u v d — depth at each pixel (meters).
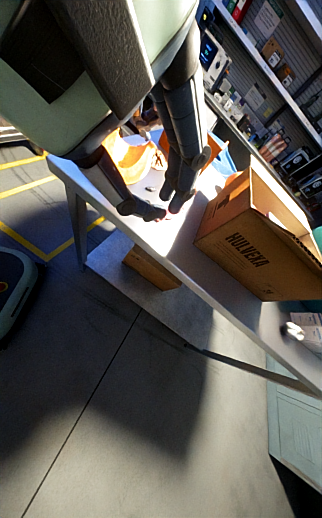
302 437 1.063
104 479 0.668
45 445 0.623
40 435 0.627
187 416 0.949
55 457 0.623
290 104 1.425
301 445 1.042
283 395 1.278
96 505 0.628
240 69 1.578
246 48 1.405
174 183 0.135
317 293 0.299
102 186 0.089
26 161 1.088
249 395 1.264
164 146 0.474
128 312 1.024
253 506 0.934
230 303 0.337
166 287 0.890
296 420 1.133
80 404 0.725
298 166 1.586
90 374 0.789
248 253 0.299
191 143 0.082
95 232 1.142
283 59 1.416
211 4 3.418
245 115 1.462
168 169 0.126
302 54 1.352
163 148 0.480
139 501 0.695
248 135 1.672
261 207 0.418
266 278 0.330
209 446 0.944
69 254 0.980
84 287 0.945
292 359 0.373
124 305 1.029
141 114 0.305
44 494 0.575
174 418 0.907
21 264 0.632
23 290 0.614
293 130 1.698
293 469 1.006
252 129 1.623
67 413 0.691
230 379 1.231
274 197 0.385
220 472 0.916
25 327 0.735
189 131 0.075
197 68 0.056
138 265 0.827
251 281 0.361
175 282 0.787
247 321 0.342
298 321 0.437
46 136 0.052
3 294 0.567
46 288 0.842
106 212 0.277
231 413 1.112
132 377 0.881
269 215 0.369
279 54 1.298
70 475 0.625
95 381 0.788
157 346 1.032
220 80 1.444
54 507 0.575
